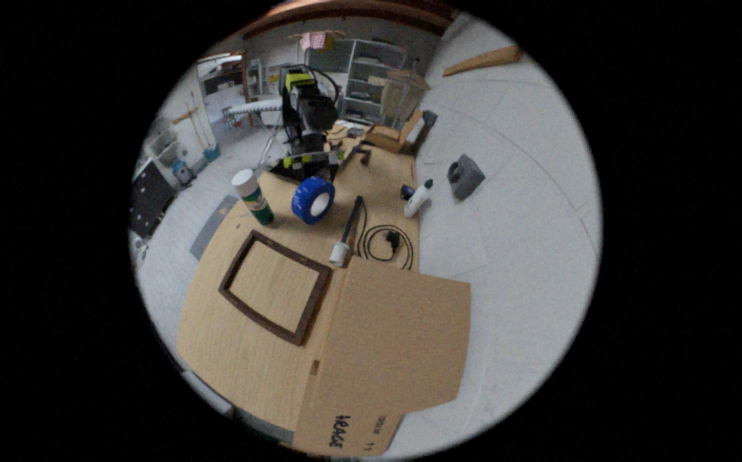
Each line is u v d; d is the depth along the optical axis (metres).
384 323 0.132
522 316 0.073
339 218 0.439
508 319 0.092
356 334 0.119
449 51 0.351
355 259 0.168
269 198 0.415
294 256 0.325
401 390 0.082
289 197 0.437
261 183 0.441
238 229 0.325
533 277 0.080
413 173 0.711
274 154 1.666
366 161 0.662
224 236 0.296
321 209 0.404
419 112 0.631
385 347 0.116
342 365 0.096
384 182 0.596
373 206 0.501
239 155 1.521
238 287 0.244
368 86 1.620
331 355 0.100
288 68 0.180
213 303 0.187
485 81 0.161
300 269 0.326
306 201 0.300
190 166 0.992
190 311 0.129
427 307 0.151
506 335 0.081
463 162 0.250
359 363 0.100
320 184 0.318
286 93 0.240
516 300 0.094
